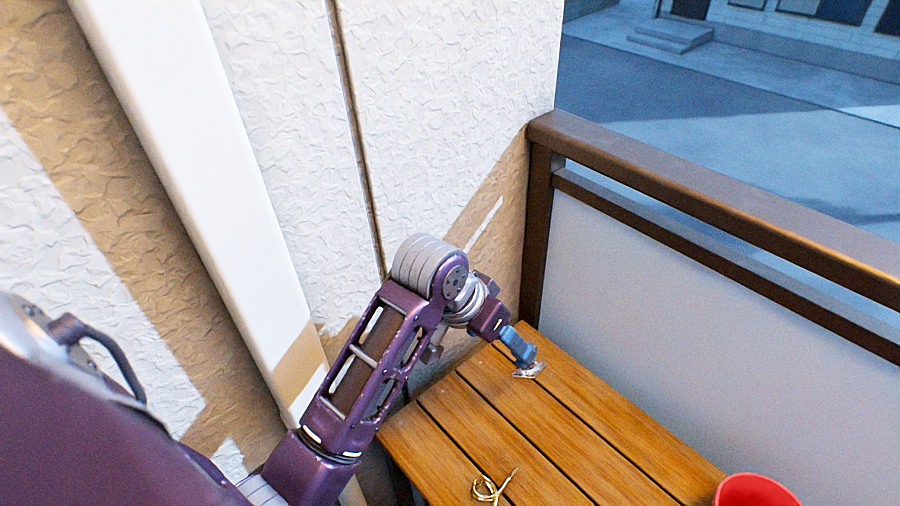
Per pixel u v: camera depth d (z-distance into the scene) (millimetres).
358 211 596
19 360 128
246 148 406
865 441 580
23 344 205
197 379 561
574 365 885
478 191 732
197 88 359
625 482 727
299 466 469
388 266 682
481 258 827
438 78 576
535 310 965
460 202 716
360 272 651
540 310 980
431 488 731
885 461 573
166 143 363
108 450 107
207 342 545
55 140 366
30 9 323
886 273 459
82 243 412
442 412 825
